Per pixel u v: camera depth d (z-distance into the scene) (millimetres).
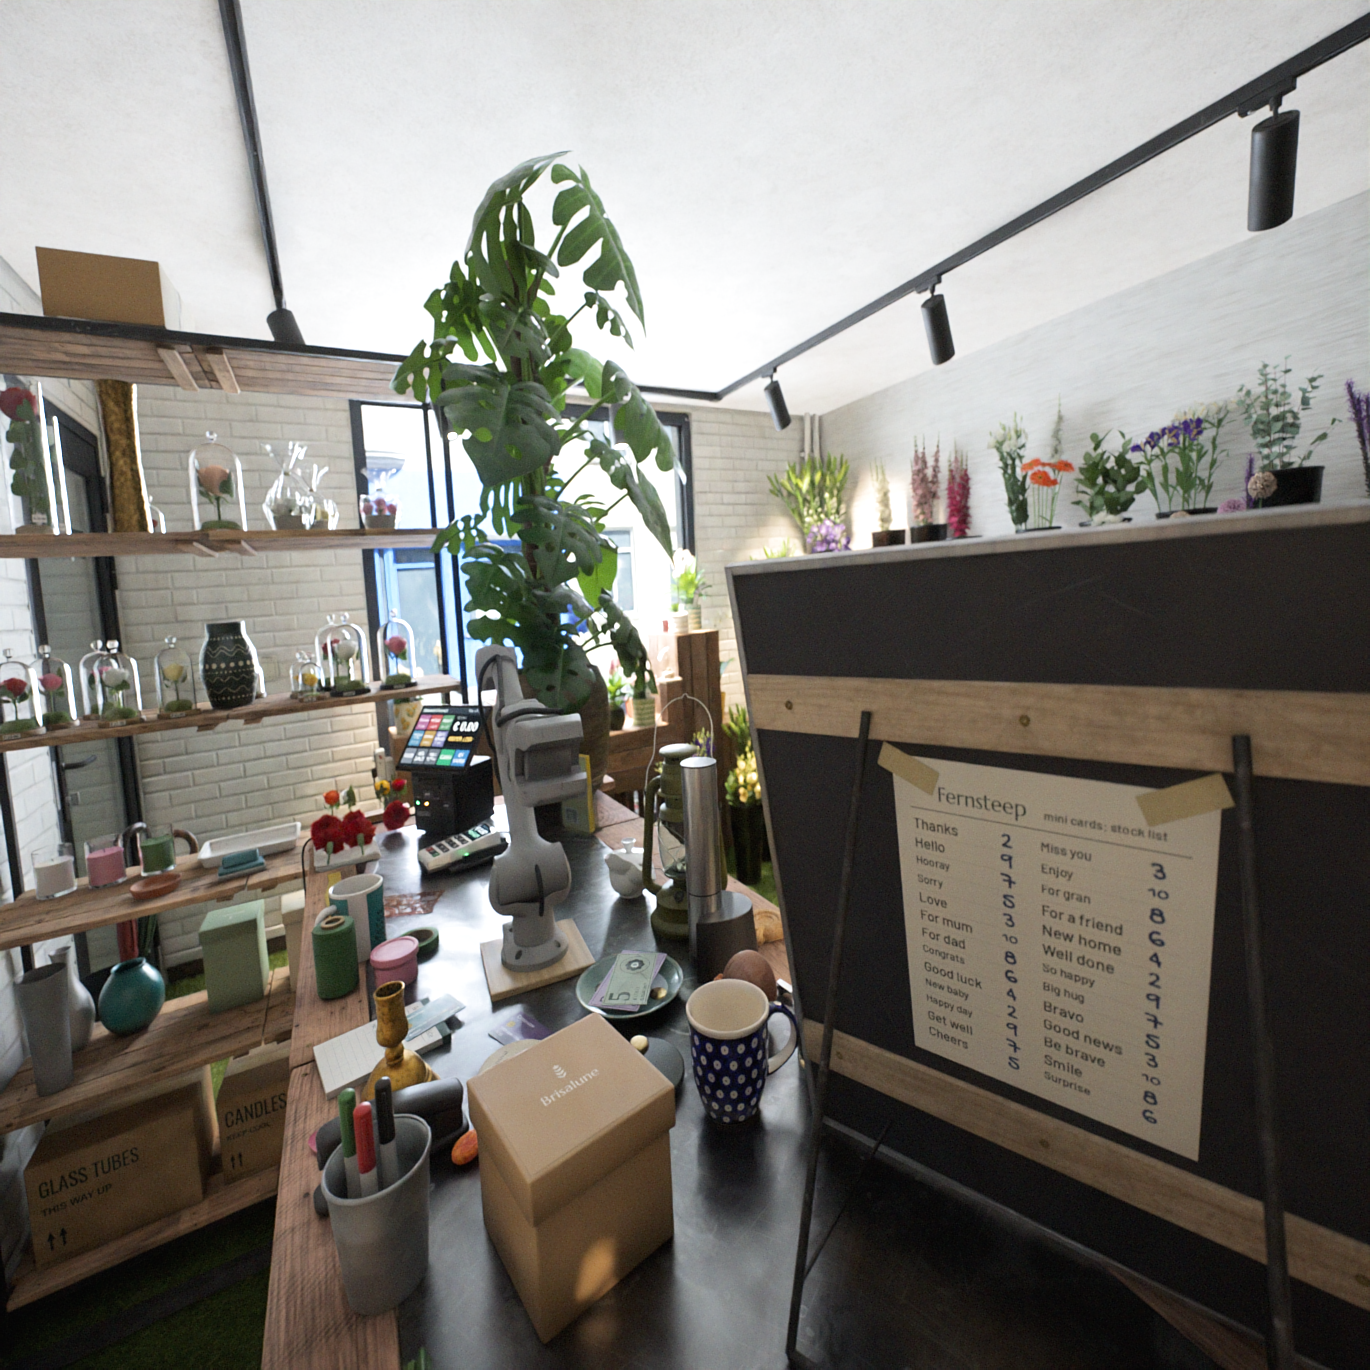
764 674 551
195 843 2105
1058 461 3003
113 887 1755
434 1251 573
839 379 3993
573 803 1575
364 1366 489
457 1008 898
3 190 1769
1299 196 2277
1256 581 339
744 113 1682
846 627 491
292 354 1717
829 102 1665
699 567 4409
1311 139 1961
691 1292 524
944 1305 502
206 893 1668
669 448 1993
